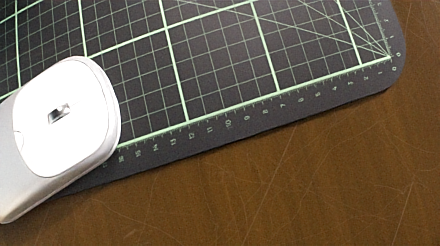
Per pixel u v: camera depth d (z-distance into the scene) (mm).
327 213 178
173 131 185
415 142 182
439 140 182
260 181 182
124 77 190
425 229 174
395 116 185
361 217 177
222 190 182
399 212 177
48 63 194
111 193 183
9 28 199
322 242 176
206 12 194
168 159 183
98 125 172
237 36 192
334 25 191
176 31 193
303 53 189
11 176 163
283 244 177
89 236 180
